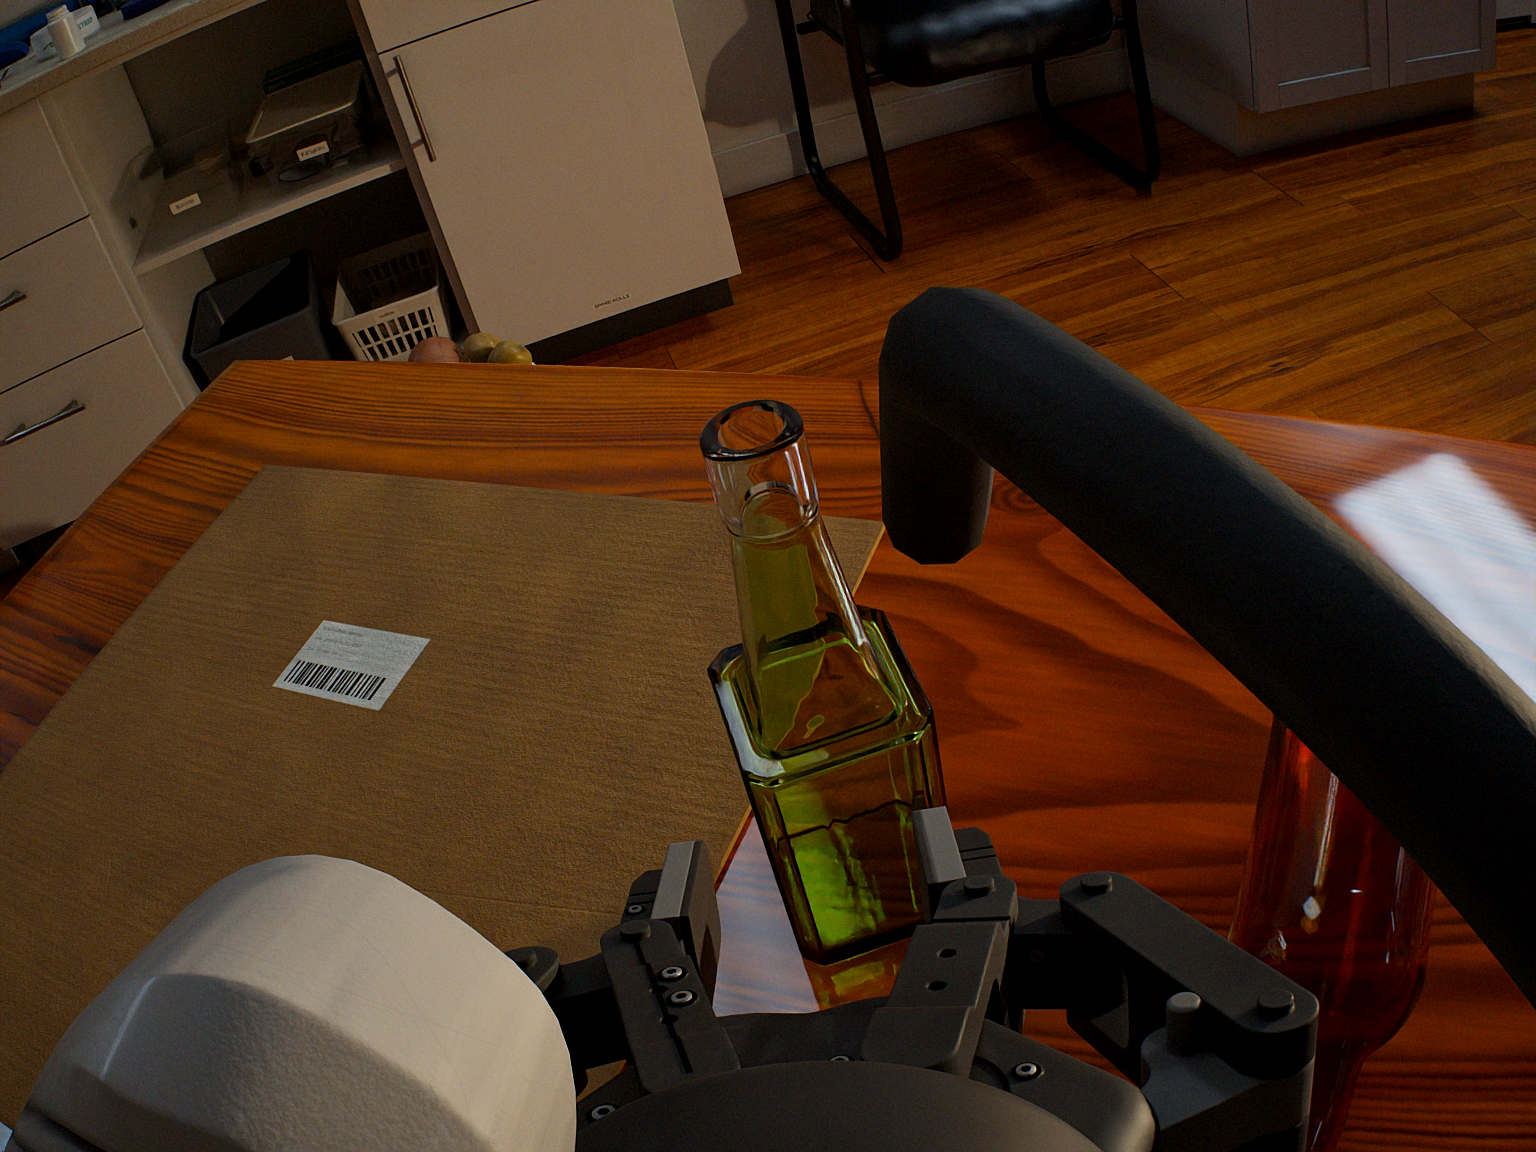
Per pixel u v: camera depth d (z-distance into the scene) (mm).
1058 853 473
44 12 2009
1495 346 1820
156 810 592
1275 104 2302
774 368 2190
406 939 62
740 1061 162
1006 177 2567
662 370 793
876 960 457
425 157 1975
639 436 743
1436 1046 368
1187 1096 143
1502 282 1949
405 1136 51
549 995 194
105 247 1910
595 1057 198
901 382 57
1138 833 470
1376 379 1823
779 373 2174
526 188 2056
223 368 2141
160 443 887
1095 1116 135
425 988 59
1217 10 2279
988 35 2080
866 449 687
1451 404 1739
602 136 2034
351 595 685
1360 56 2276
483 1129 54
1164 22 2509
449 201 2034
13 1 2044
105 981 515
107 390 2054
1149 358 1984
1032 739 517
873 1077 110
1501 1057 355
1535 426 1658
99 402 2063
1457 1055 362
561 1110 64
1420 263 2040
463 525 710
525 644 624
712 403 752
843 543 627
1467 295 1940
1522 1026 360
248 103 2325
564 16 1889
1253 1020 144
